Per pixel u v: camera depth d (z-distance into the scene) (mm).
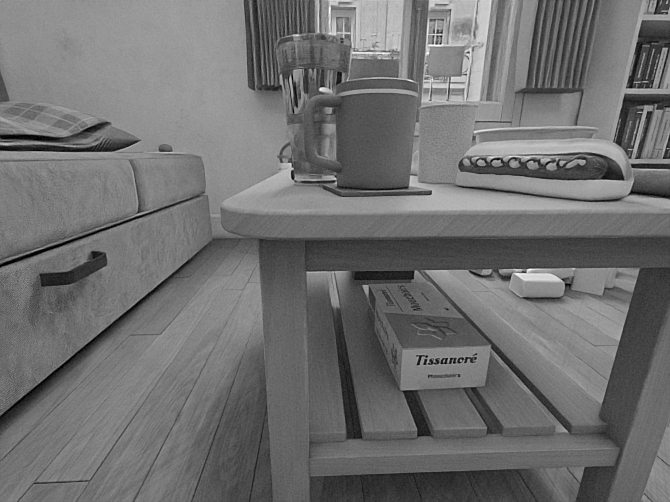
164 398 643
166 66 1636
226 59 1639
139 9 1565
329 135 404
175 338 853
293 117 399
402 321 498
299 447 352
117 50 1608
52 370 631
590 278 1132
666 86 1603
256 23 1509
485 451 372
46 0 1540
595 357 779
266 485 475
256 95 1689
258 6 1432
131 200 898
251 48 1603
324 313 663
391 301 566
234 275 1299
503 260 308
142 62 1627
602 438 391
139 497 458
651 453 376
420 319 504
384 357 519
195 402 633
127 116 1691
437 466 374
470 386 453
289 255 292
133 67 1631
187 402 633
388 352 501
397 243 298
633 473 383
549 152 319
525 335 872
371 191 317
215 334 872
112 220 824
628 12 1491
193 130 1723
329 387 452
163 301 1068
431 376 443
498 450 374
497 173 363
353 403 631
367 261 302
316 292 764
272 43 1494
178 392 659
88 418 596
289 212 237
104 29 1582
